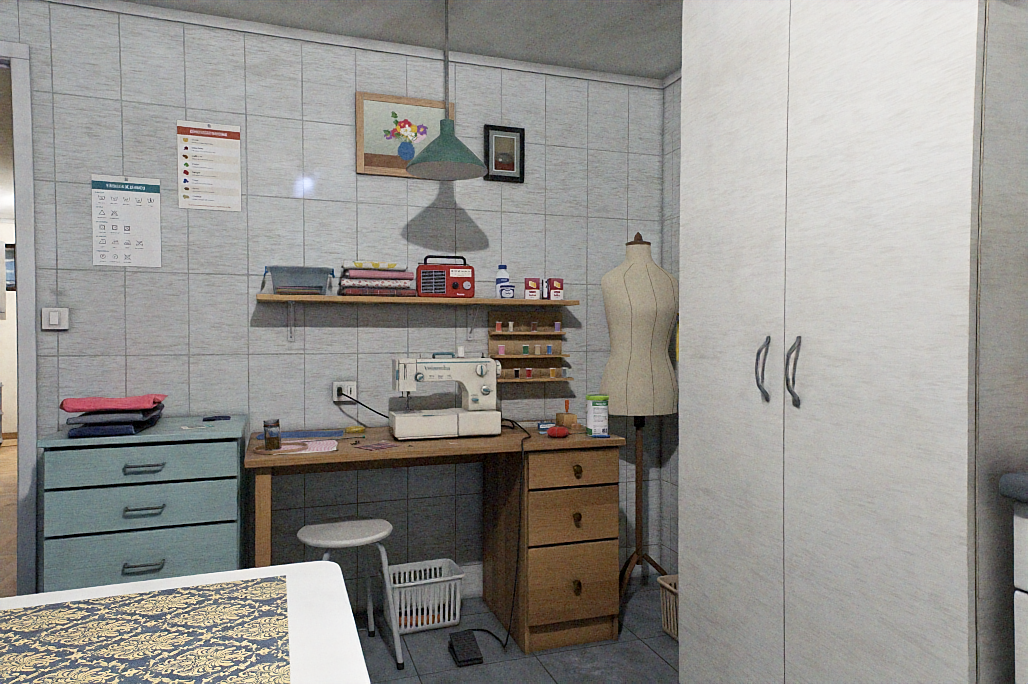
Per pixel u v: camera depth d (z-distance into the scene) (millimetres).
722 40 1855
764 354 1695
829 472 1502
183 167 2580
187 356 2598
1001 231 1224
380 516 2841
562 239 3084
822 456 1520
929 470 1277
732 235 1812
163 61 2558
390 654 2463
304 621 959
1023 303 1244
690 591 2006
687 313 2009
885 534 1369
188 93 2586
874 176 1389
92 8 2481
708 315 1912
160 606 1015
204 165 2603
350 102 2774
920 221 1292
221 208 2623
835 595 1491
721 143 1857
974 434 1214
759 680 1727
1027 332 1248
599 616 2528
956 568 1232
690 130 1995
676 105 3131
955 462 1230
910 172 1312
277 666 832
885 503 1368
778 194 1648
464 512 2957
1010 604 1244
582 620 2543
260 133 2668
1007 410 1236
